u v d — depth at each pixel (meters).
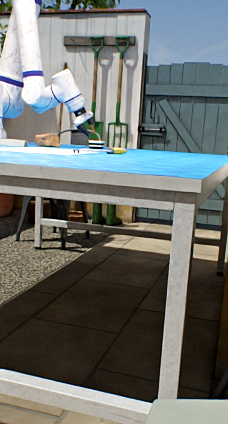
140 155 1.785
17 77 2.239
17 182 0.947
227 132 3.880
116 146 4.148
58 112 4.257
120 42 3.955
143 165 1.126
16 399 1.333
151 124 4.029
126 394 1.394
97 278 2.513
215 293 2.382
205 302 2.238
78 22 4.060
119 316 2.000
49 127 4.309
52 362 1.561
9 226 3.735
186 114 3.955
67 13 4.074
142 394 1.399
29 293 2.216
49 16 4.129
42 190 0.933
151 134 4.044
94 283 2.425
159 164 1.216
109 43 3.984
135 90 4.012
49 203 3.497
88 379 1.473
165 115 4.009
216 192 3.991
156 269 2.757
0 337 1.725
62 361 1.572
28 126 4.371
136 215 4.241
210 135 3.925
